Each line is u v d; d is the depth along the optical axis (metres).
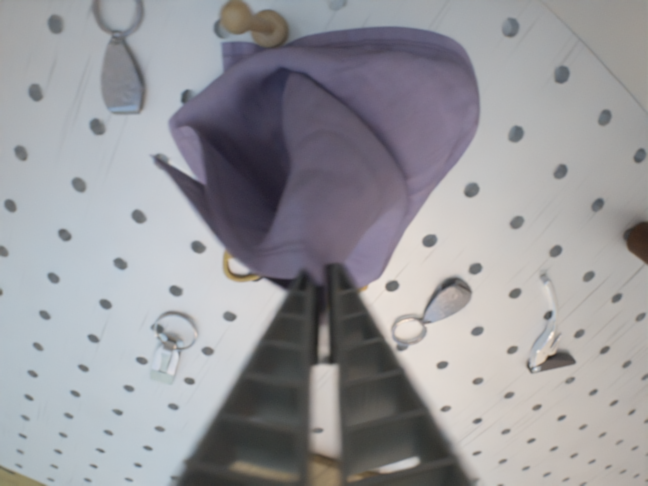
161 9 0.212
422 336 0.330
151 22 0.215
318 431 0.404
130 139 0.249
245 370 0.070
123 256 0.292
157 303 0.314
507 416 0.398
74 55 0.222
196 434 0.401
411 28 0.219
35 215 0.274
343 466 0.052
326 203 0.114
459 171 0.264
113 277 0.301
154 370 0.335
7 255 0.294
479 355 0.350
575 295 0.319
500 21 0.218
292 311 0.096
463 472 0.050
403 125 0.207
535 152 0.258
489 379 0.367
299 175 0.129
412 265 0.300
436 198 0.274
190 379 0.368
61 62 0.223
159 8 0.212
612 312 0.331
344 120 0.166
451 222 0.283
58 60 0.222
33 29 0.212
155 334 0.321
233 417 0.060
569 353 0.354
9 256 0.291
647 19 0.149
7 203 0.272
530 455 0.442
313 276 0.096
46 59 0.221
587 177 0.267
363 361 0.079
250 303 0.315
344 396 0.064
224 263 0.291
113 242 0.286
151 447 0.424
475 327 0.347
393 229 0.257
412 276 0.305
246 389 0.071
